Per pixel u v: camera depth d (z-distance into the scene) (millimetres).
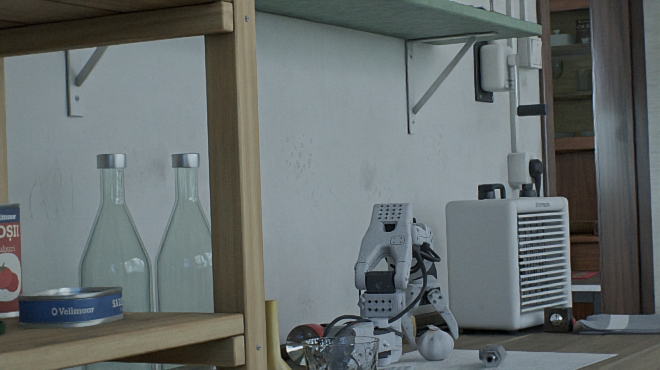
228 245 1262
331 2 1903
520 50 2870
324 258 2116
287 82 2038
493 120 2744
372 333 1563
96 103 1641
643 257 3753
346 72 2203
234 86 1257
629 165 3757
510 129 2824
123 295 1673
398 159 2357
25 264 1520
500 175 2766
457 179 2576
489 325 2208
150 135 1734
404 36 2345
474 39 2340
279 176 2007
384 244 1662
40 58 1555
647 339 2065
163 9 1274
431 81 2489
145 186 1720
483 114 2700
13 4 1219
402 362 1884
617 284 3790
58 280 1568
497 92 2769
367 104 2263
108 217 1653
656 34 3679
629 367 1867
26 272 1521
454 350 2004
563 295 2324
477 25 2225
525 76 2912
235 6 1257
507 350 1995
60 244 1573
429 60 2485
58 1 1220
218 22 1243
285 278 2011
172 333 1154
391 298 1610
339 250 2160
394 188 2340
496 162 2750
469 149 2631
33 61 1544
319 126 2118
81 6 1250
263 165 1970
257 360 1266
